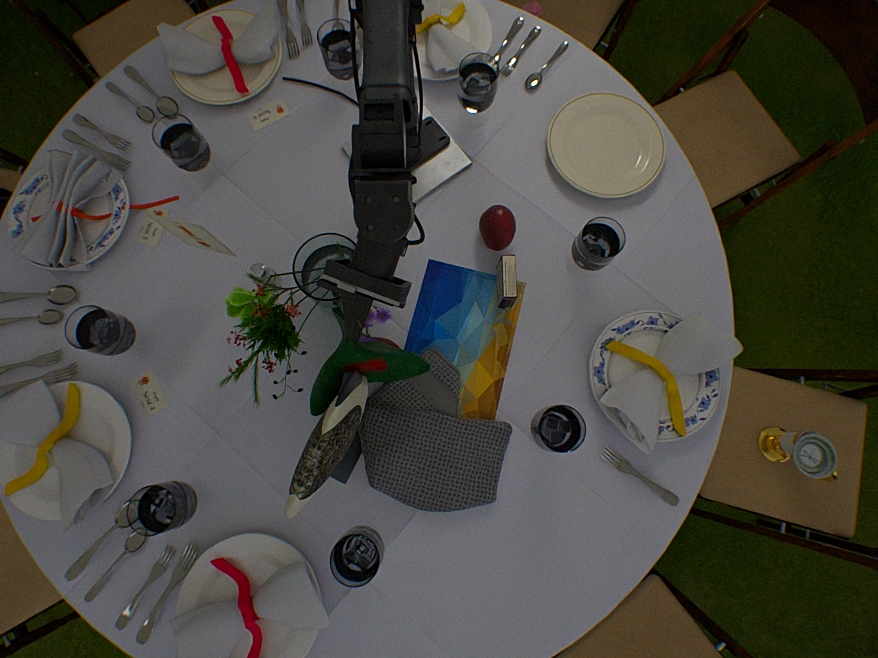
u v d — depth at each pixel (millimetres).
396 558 871
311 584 803
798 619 1538
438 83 1075
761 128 1385
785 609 1544
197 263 988
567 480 899
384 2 568
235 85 1046
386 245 576
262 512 887
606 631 1114
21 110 1928
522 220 1007
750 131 1382
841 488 1178
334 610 853
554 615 851
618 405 871
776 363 1711
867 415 1672
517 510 888
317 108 1063
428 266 984
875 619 1537
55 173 974
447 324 959
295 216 1009
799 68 1965
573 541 876
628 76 1936
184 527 882
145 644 841
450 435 880
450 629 846
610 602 855
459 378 922
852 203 1839
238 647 834
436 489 867
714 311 966
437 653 838
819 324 1740
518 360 946
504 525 882
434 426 874
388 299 584
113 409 907
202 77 1072
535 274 982
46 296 963
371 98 549
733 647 1120
